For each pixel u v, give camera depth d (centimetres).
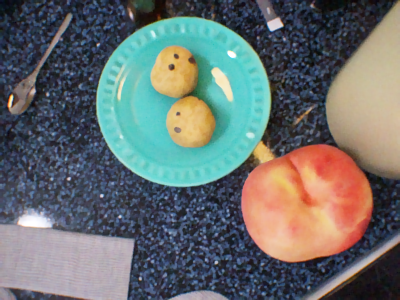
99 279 32.4
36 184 34.2
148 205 33.6
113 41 35.9
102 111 33.2
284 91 34.6
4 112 35.3
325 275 32.2
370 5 35.5
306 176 26.4
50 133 34.8
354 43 35.0
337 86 30.9
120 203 33.7
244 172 33.7
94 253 32.7
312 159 26.4
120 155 32.6
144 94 34.2
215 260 32.7
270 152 33.9
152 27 34.2
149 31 34.2
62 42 36.1
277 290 32.1
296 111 34.3
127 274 32.4
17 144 34.8
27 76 35.7
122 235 33.3
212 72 34.3
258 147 34.0
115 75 33.8
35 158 34.5
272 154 33.8
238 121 33.3
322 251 26.5
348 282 32.0
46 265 32.8
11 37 36.4
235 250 32.7
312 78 34.7
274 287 32.2
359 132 28.1
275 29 35.5
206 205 33.4
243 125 33.0
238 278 32.4
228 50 33.9
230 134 33.1
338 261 32.3
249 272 32.4
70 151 34.5
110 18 36.3
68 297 32.7
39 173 34.3
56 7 36.6
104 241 32.9
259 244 27.5
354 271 32.7
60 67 35.7
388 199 32.9
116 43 35.9
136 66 34.3
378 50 22.8
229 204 33.3
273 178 26.6
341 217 25.2
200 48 34.4
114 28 36.1
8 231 33.3
